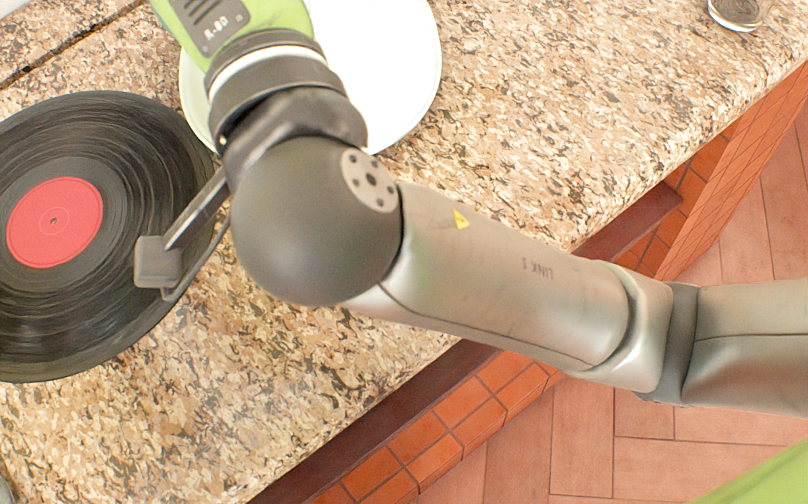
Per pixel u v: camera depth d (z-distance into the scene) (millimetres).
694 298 502
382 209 294
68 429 531
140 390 545
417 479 1277
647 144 637
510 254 365
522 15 716
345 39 696
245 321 570
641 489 1366
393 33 697
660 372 487
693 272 1580
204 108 663
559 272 398
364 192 290
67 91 691
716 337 433
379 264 301
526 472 1392
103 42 721
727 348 414
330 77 320
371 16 711
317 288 293
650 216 1127
